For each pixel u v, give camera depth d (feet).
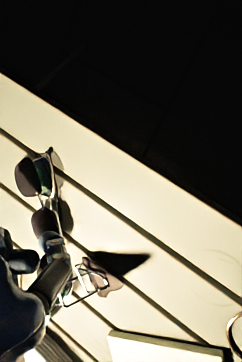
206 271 1.177
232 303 1.162
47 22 3.943
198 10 3.122
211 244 1.141
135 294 1.361
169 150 3.628
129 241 1.304
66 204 1.412
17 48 4.256
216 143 3.365
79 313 1.553
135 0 3.377
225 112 3.245
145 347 1.356
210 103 3.290
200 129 3.405
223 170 3.403
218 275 1.159
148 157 3.773
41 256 1.576
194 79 3.304
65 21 3.826
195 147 3.480
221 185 3.455
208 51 3.175
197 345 1.277
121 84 3.701
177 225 1.184
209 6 3.069
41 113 1.346
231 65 3.111
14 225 1.610
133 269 1.332
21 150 1.454
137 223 1.265
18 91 1.373
